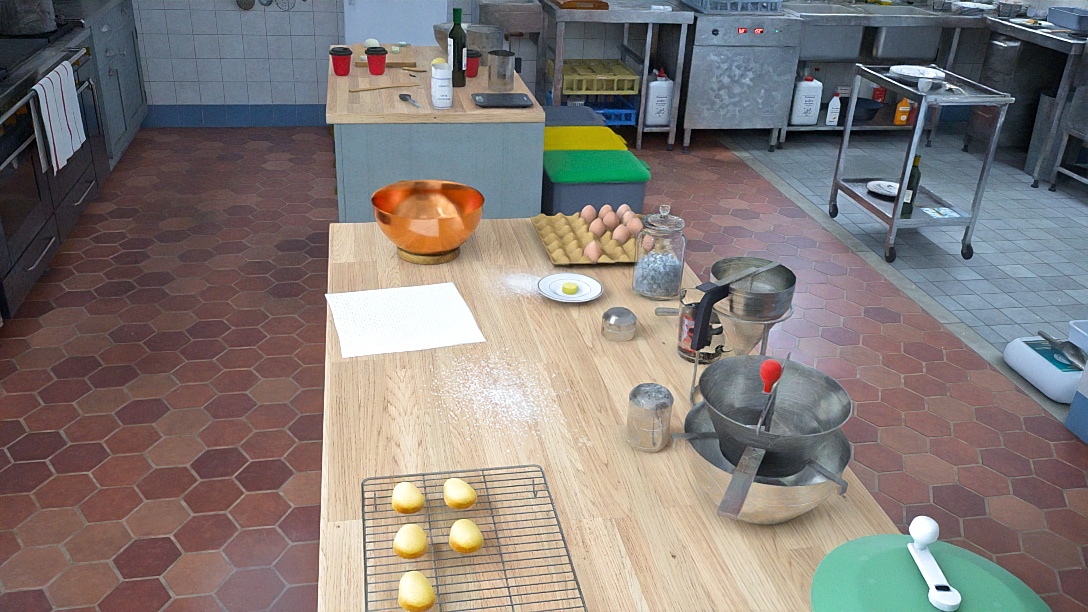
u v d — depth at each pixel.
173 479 2.824
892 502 2.890
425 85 3.702
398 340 1.826
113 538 2.579
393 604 1.201
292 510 2.721
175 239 4.448
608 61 6.336
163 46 5.846
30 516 2.646
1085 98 5.430
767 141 6.453
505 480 1.411
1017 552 2.710
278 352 3.536
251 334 3.652
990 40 6.025
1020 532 2.792
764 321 1.520
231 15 5.841
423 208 2.285
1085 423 3.236
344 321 1.885
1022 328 4.024
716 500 1.366
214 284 4.034
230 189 5.094
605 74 6.003
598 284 2.057
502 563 1.251
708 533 1.356
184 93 5.997
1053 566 2.660
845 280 4.392
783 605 1.233
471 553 1.248
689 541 1.338
